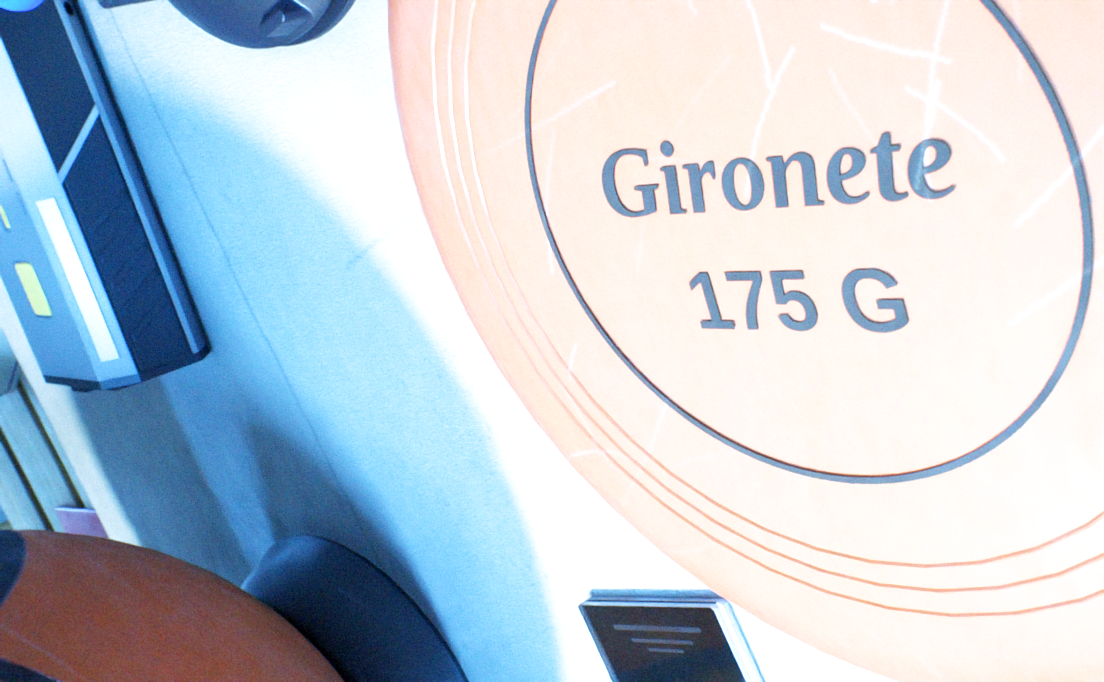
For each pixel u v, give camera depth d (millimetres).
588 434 354
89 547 455
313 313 471
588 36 298
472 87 331
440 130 347
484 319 367
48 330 519
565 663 450
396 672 491
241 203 474
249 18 403
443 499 461
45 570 430
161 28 464
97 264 496
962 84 244
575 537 421
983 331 260
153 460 601
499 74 321
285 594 511
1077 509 263
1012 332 256
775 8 263
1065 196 239
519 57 314
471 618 478
